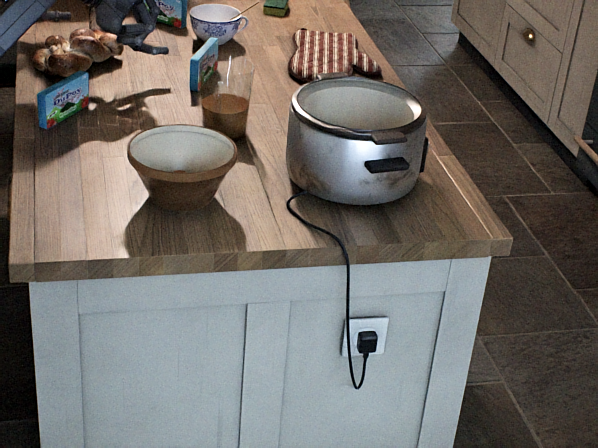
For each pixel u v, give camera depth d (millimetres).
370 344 1943
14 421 2710
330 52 2538
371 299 1940
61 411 1913
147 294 1818
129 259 1757
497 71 4696
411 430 2143
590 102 3852
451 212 1971
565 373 3057
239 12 2600
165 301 1834
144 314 1848
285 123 2246
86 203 1896
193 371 1939
